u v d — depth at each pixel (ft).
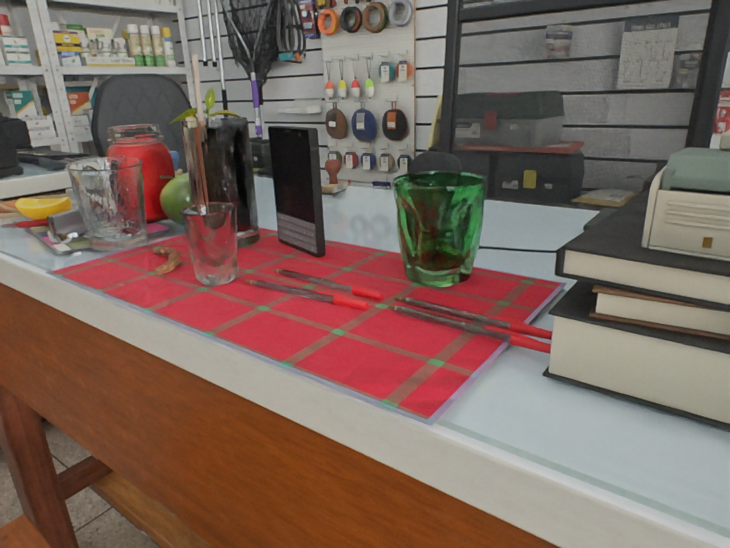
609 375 0.984
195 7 9.072
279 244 2.027
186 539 3.101
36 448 3.165
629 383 0.966
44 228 2.404
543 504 0.836
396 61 6.967
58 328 2.093
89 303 1.687
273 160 1.924
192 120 1.937
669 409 0.928
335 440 1.122
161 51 9.058
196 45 9.349
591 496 0.783
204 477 1.692
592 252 0.965
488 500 0.904
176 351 1.428
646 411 0.968
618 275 0.955
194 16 9.155
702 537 0.703
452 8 3.249
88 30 8.420
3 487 4.313
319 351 1.188
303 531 1.420
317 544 1.396
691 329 0.902
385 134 7.267
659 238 0.944
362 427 1.050
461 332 1.253
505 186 3.319
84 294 1.690
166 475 1.876
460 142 3.441
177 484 1.840
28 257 2.067
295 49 8.015
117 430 2.036
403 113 7.028
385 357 1.151
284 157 1.854
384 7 6.775
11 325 2.460
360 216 2.515
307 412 1.147
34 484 3.194
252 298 1.508
